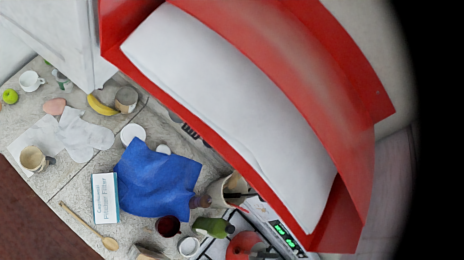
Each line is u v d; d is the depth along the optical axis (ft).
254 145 0.853
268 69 0.601
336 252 0.435
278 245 2.240
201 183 2.839
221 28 0.660
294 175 0.821
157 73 0.987
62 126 3.149
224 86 0.981
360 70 0.493
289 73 0.599
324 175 0.774
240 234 2.367
